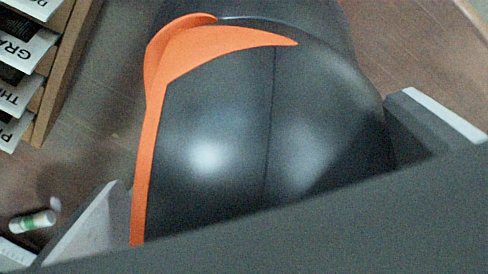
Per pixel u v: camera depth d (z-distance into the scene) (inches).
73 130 10.04
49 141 10.35
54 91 7.79
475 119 9.12
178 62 3.79
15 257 12.91
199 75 3.62
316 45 4.14
